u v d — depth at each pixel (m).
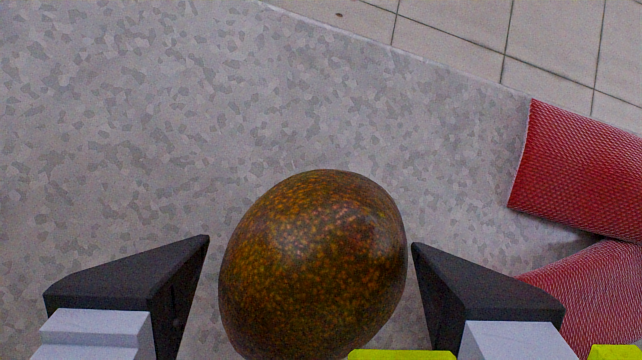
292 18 0.212
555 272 0.230
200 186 0.197
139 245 0.188
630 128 1.516
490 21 1.338
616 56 1.505
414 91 0.232
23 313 0.174
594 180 0.241
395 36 1.234
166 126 0.193
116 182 0.186
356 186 0.154
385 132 0.226
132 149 0.188
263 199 0.159
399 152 0.229
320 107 0.216
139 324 0.097
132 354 0.093
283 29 0.211
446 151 0.238
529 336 0.100
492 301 0.106
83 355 0.092
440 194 0.236
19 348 0.173
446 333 0.118
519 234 0.251
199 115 0.198
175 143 0.194
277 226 0.142
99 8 0.186
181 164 0.195
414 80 0.233
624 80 1.513
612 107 1.491
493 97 0.248
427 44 1.266
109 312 0.100
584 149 0.243
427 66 0.235
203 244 0.151
